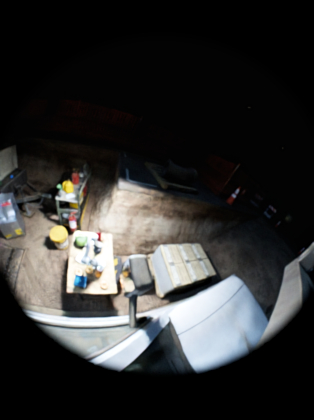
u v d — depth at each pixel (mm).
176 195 2165
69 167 2696
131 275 443
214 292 841
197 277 1669
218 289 893
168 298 1686
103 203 2279
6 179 940
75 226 1753
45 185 2361
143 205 2022
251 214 4416
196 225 2937
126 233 2095
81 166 2884
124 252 2091
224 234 3793
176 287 1487
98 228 1942
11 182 1020
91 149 2718
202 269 1852
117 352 138
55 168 2466
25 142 1607
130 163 2580
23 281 683
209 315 571
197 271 1778
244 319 543
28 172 1965
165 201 2193
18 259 837
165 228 2464
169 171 2158
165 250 1925
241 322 514
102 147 2849
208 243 3289
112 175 3106
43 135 2017
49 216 1835
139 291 412
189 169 2512
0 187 767
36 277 892
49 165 2352
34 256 1097
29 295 610
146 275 458
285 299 69
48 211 1901
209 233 3306
